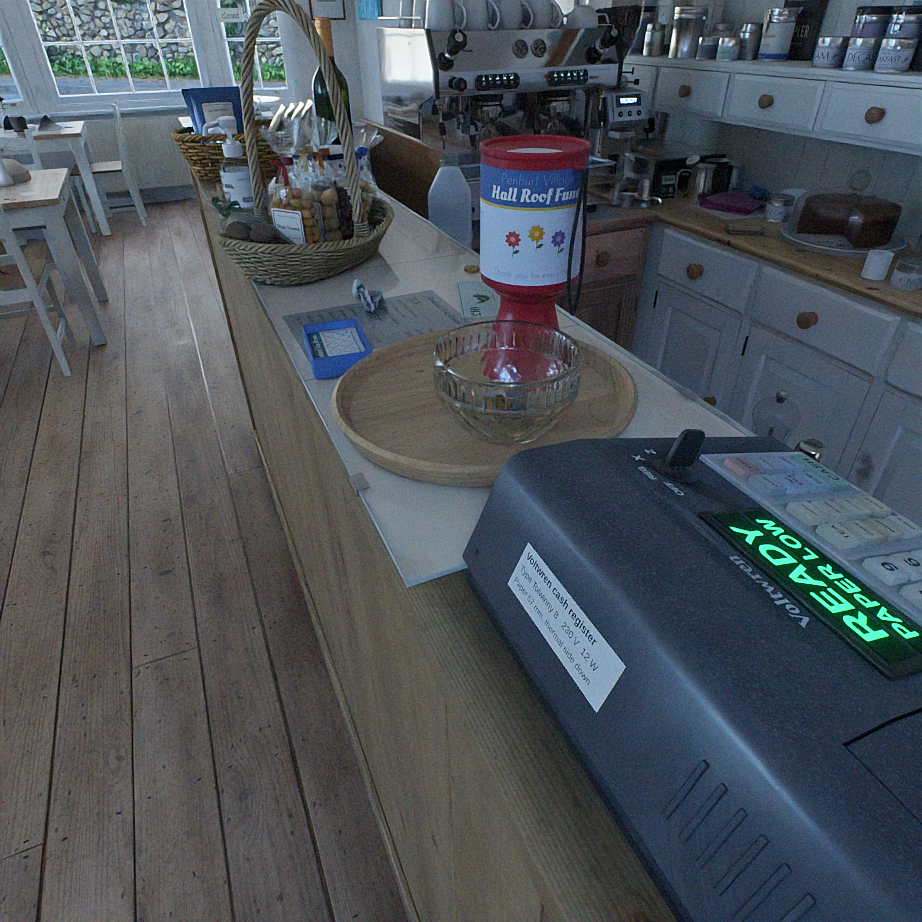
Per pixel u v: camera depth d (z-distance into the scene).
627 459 0.382
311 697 1.620
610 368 0.632
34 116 5.240
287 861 1.306
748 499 0.372
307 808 1.401
